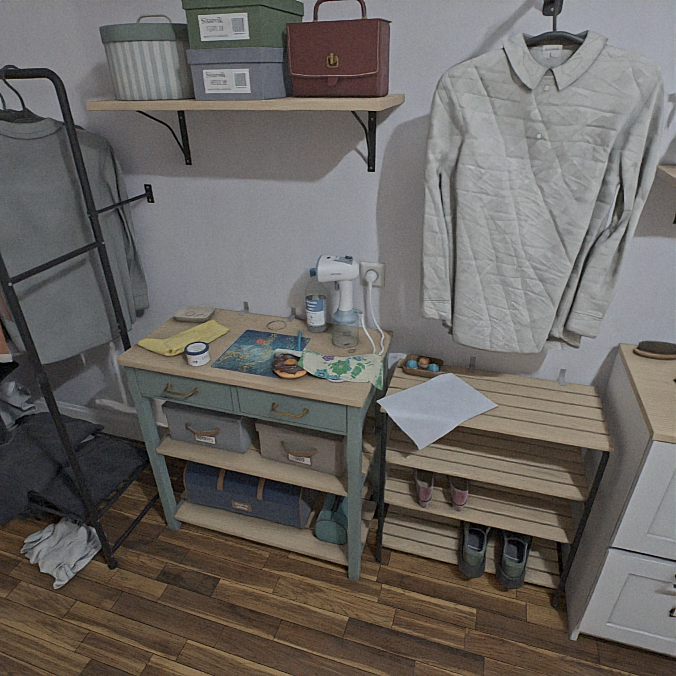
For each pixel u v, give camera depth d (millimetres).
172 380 1496
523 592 1647
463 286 1262
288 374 1367
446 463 1521
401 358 1700
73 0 1450
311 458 1560
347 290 1464
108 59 1238
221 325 1683
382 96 1174
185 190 1643
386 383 1715
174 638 1532
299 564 1758
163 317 1946
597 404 1422
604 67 967
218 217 1654
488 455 1548
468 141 1098
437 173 1171
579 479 1450
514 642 1503
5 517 1678
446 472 1494
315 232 1572
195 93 1174
